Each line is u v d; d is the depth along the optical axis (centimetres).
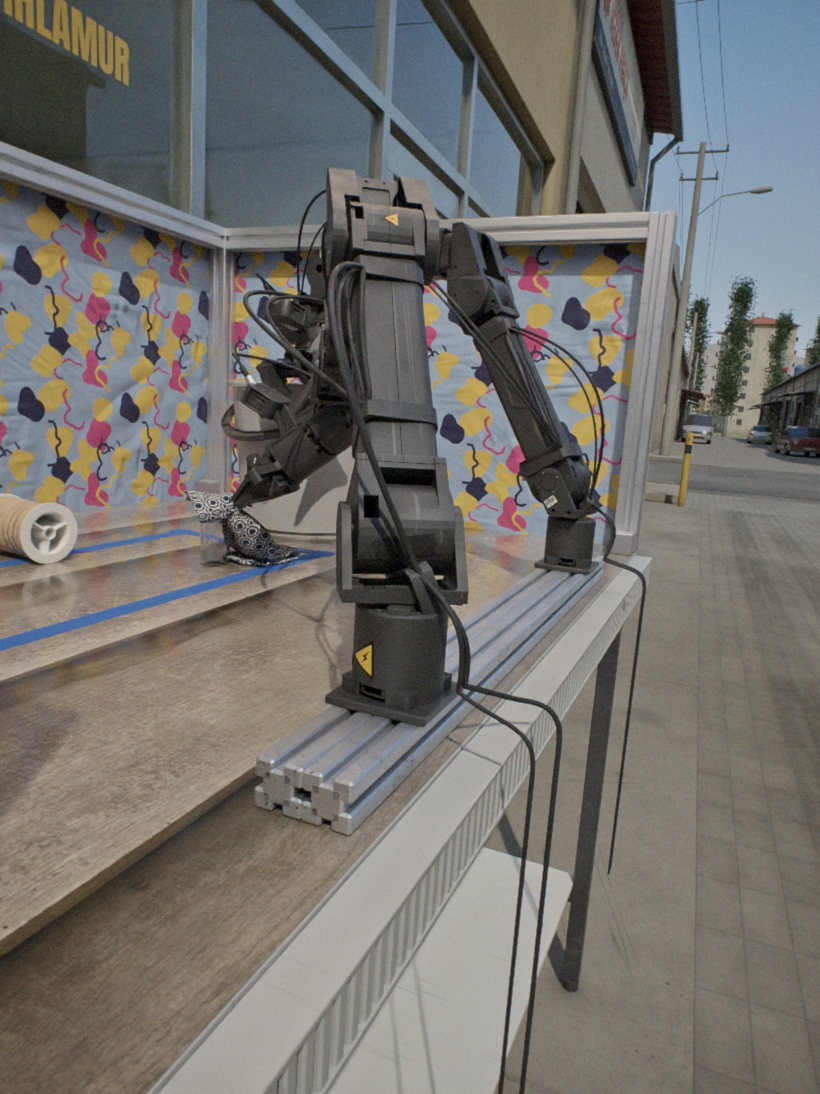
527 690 62.0
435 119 504.3
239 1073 25.2
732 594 503.4
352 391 42.1
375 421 50.4
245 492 95.1
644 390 125.4
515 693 61.1
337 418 87.7
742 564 617.3
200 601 80.9
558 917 132.0
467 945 123.6
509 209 521.3
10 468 119.4
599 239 124.4
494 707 57.2
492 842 194.2
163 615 75.0
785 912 174.0
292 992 28.8
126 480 142.4
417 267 57.7
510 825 202.8
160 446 149.5
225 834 38.3
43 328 121.6
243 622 74.4
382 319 54.7
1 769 43.3
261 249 152.8
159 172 615.6
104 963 29.2
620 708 290.4
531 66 398.0
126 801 40.8
